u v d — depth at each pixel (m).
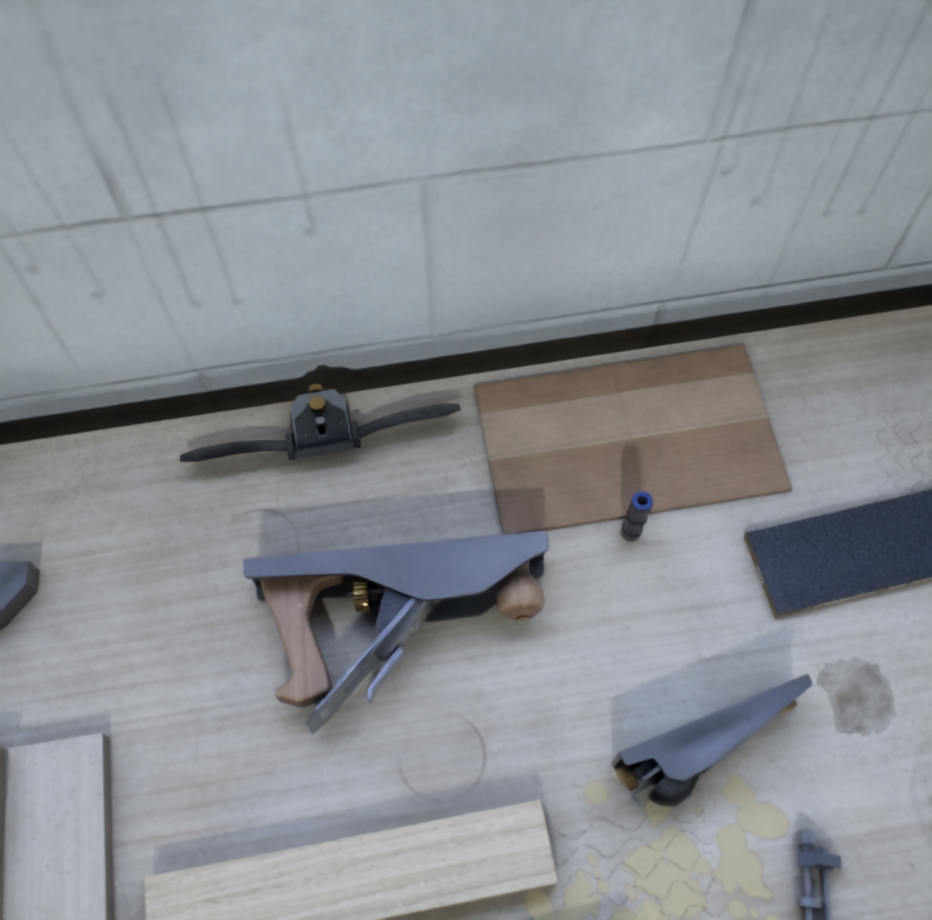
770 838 0.806
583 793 0.821
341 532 0.917
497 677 0.861
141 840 0.809
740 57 0.744
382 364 1.040
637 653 0.868
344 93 0.713
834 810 0.814
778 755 0.832
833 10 0.719
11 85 0.661
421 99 0.730
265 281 0.887
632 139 0.803
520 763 0.831
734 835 0.806
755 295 1.040
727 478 0.931
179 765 0.833
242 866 0.778
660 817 0.812
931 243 1.008
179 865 0.801
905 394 0.970
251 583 0.897
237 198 0.789
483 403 0.965
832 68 0.770
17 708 0.853
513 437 0.950
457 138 0.770
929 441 0.949
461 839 0.785
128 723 0.847
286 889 0.771
